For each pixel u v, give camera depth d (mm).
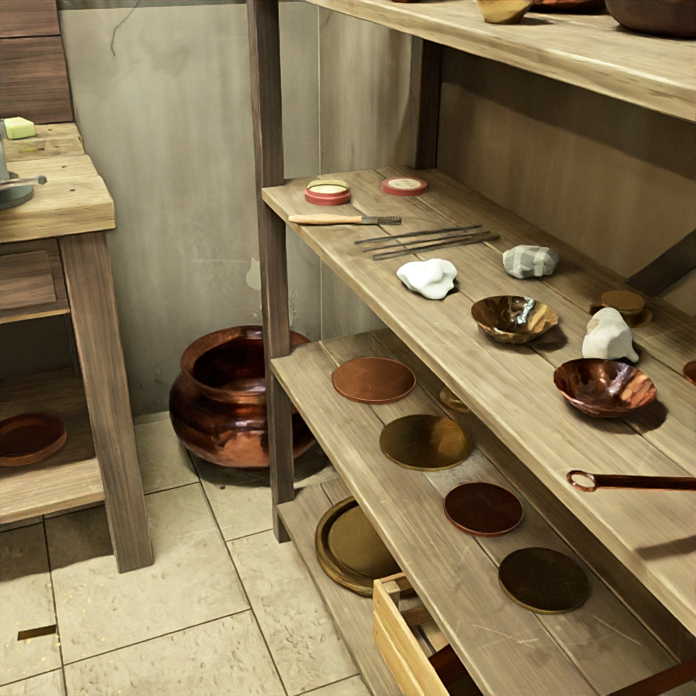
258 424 1944
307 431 2004
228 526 1948
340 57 1942
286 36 2014
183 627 1682
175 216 2113
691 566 645
